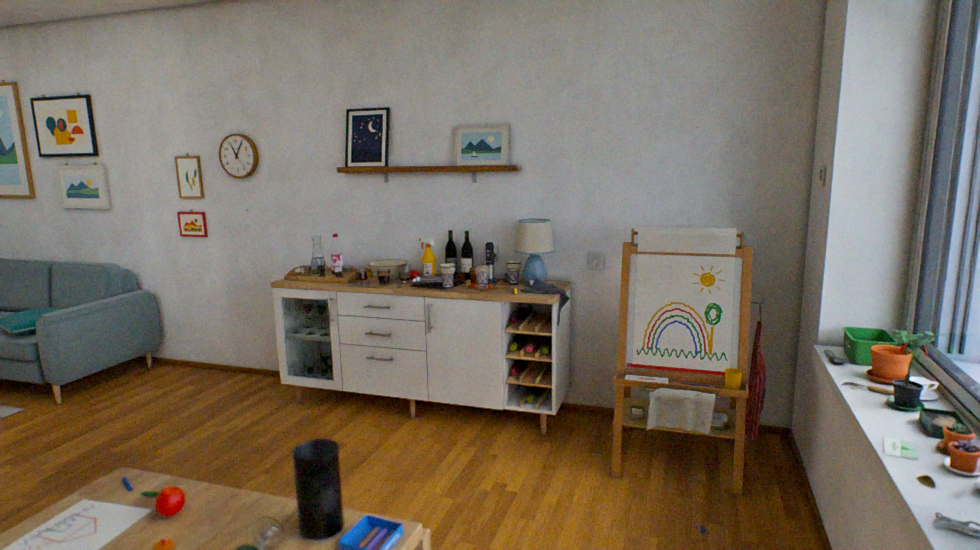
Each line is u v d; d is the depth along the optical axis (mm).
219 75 4188
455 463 3200
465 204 3798
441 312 3490
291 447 3412
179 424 3734
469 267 3756
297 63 3982
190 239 4540
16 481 3109
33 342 4007
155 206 4586
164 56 4303
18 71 4765
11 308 4814
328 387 3842
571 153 3531
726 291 2911
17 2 4003
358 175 3996
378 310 3620
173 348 4801
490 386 3480
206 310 4621
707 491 2893
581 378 3773
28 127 4844
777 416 3446
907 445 1863
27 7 4139
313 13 3878
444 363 3546
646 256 3034
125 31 4368
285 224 4248
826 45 2943
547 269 3709
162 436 3578
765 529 2598
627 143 3422
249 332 4530
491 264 3638
